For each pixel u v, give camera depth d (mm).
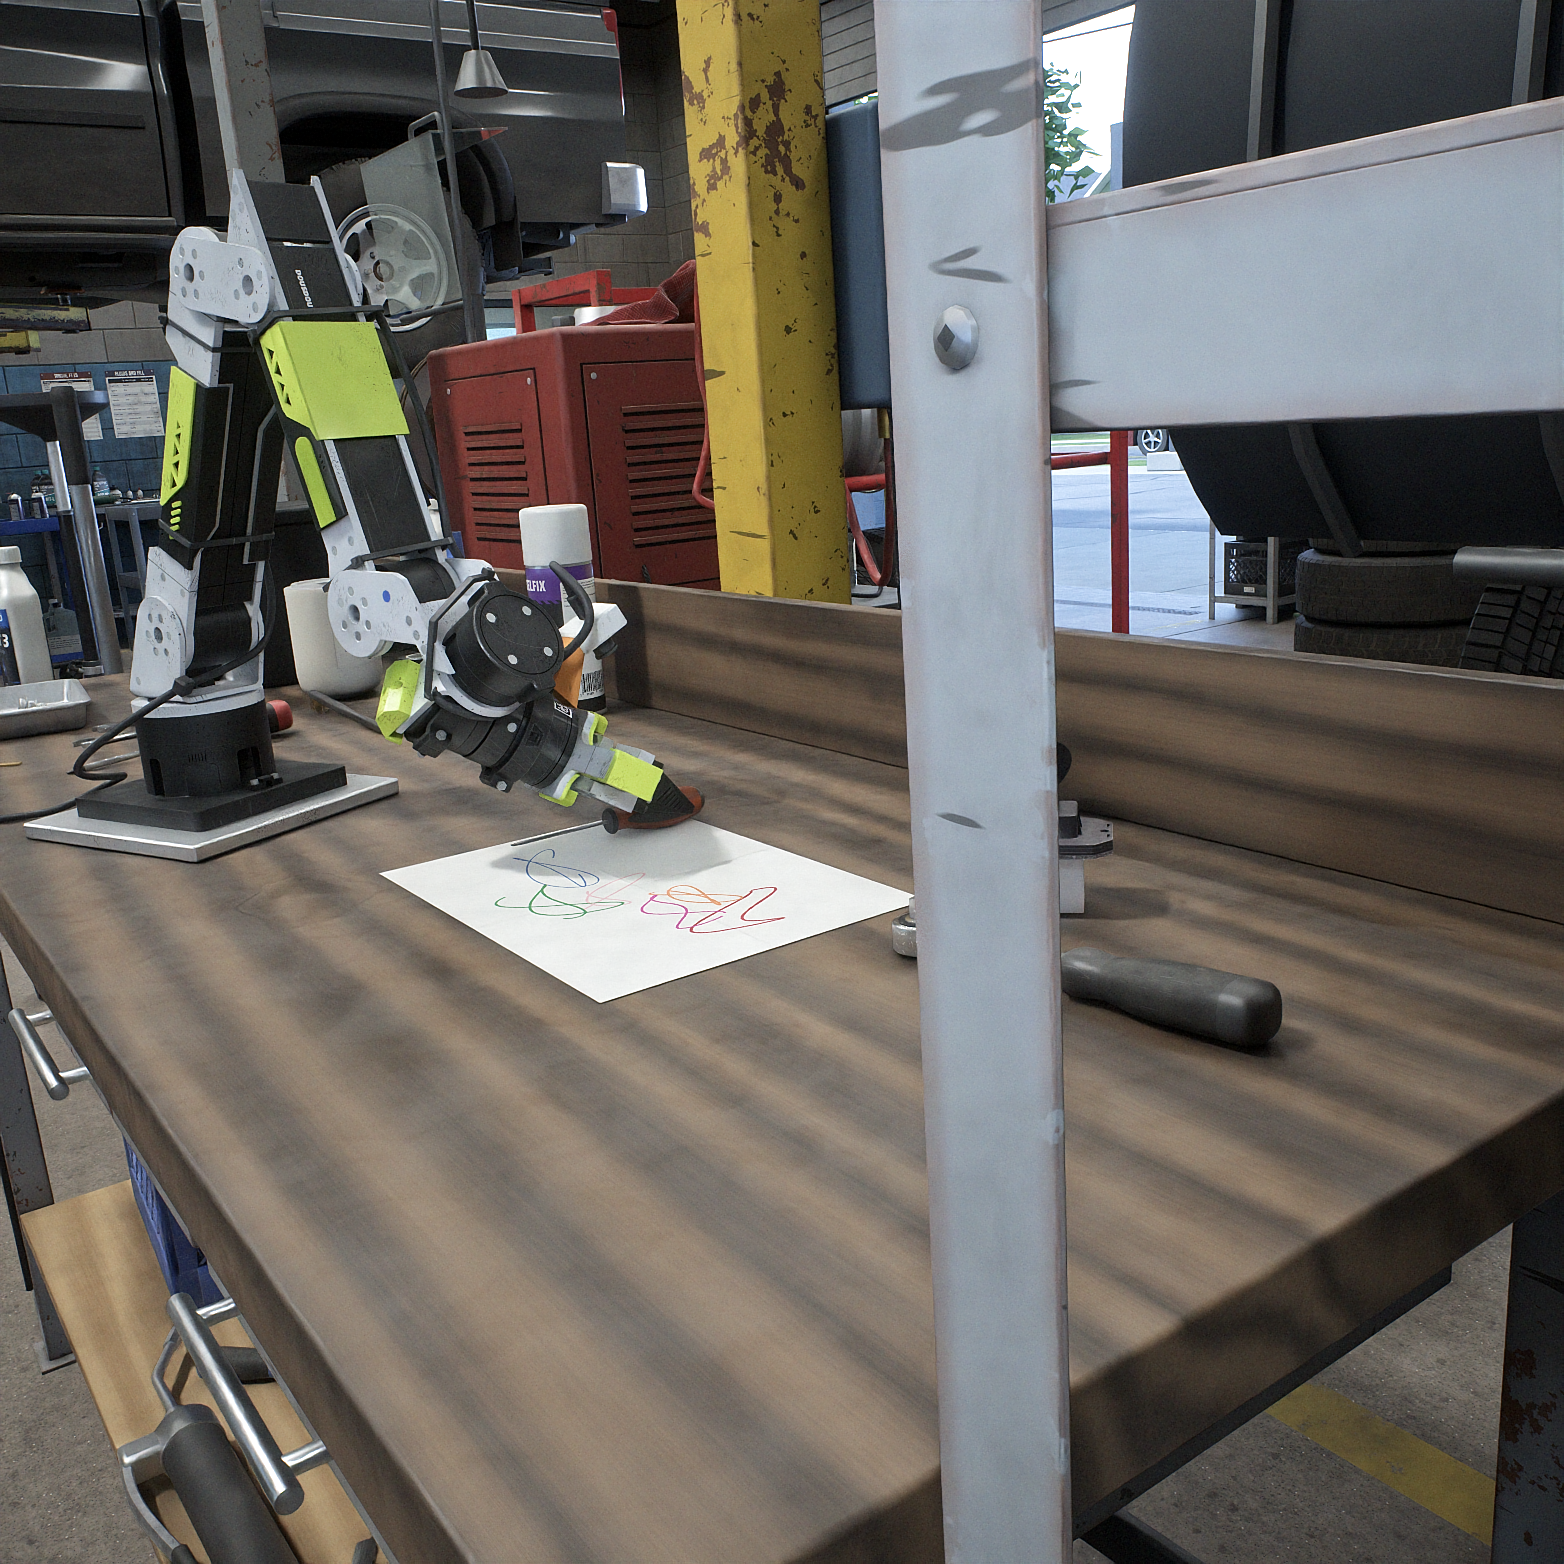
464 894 890
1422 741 766
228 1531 1222
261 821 1049
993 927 258
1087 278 218
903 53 234
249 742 1090
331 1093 632
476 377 2101
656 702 1421
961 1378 294
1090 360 220
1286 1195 502
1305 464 1314
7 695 1653
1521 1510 759
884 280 1394
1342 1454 1608
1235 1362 458
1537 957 688
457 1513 381
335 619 914
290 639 1707
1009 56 216
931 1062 281
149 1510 1278
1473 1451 1600
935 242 236
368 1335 459
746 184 1369
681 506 2035
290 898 908
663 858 935
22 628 1715
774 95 1369
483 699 871
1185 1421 447
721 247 1419
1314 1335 483
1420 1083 574
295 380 881
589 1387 427
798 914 814
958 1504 304
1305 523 1410
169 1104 632
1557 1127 561
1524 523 1234
